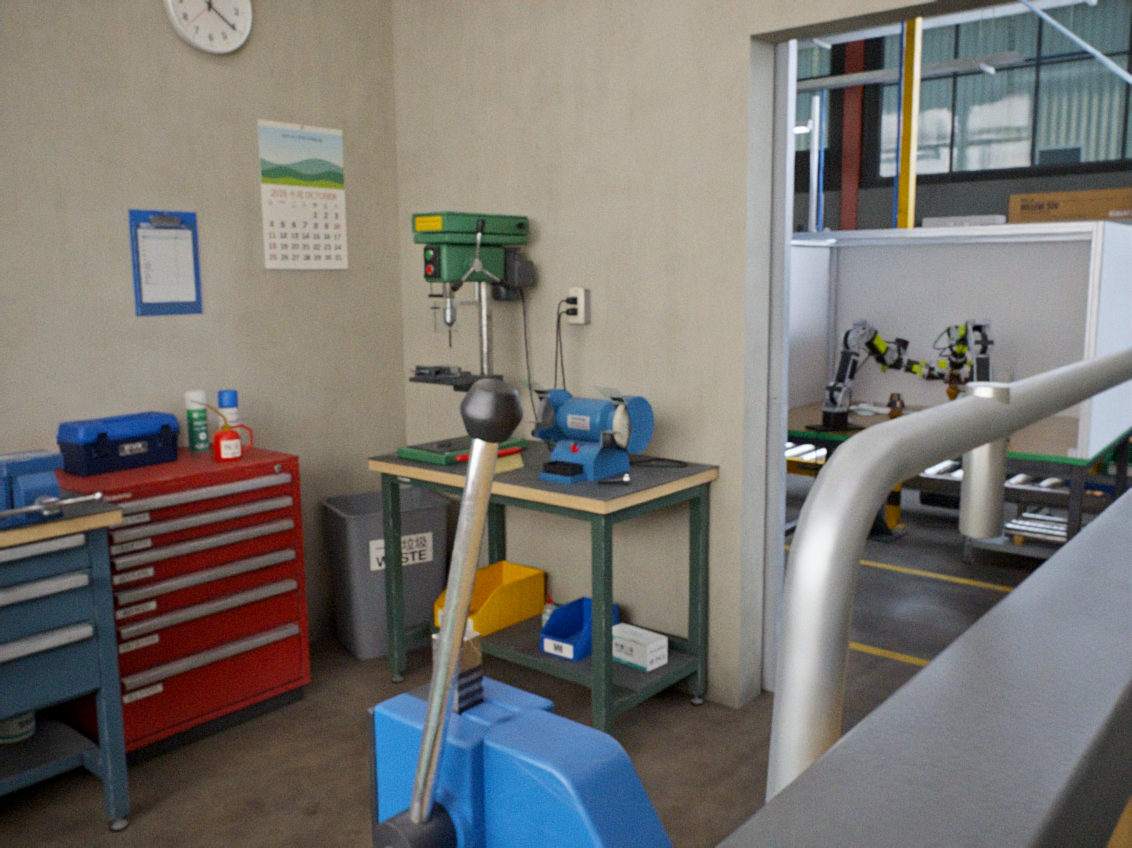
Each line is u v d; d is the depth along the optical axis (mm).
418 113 3786
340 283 3741
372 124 3791
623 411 2837
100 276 3041
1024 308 4299
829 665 233
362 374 3860
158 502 2737
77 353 3007
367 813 2569
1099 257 3204
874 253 4680
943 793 166
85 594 2375
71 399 3006
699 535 3100
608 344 3324
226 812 2580
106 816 2567
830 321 4830
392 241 3918
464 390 3296
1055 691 206
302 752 2902
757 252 2997
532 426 3598
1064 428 3938
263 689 3098
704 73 2962
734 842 152
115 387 3108
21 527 2219
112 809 2478
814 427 3958
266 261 3479
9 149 2810
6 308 2841
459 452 3179
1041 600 263
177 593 2842
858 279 4745
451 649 586
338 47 3640
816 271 4677
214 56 3266
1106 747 188
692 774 2754
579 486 2810
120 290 3093
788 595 237
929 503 5657
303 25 3517
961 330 3791
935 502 5621
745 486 3069
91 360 3042
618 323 3286
